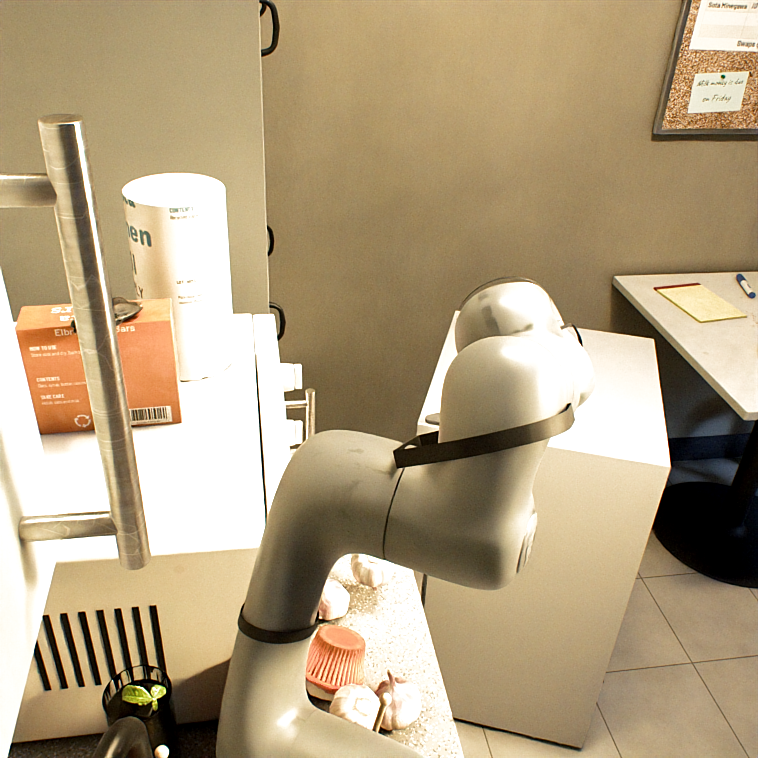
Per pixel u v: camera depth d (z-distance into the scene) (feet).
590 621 5.233
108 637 2.443
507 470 1.536
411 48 6.216
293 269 7.092
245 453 2.696
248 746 1.688
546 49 6.381
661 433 4.733
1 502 0.867
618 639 6.892
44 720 2.611
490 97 6.522
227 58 3.230
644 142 6.948
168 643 2.501
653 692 6.444
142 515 0.944
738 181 7.300
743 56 6.591
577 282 7.627
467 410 1.558
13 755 2.664
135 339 2.615
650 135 6.921
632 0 6.276
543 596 5.218
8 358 0.918
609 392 5.104
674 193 7.266
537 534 4.953
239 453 2.695
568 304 7.749
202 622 2.473
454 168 6.809
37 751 2.680
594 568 4.985
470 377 1.573
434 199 6.935
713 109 6.801
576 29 6.331
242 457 2.677
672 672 6.619
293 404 3.321
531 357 1.567
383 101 6.406
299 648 1.765
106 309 0.788
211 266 2.868
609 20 6.333
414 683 2.968
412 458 1.602
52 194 0.715
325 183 6.705
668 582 7.492
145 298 2.911
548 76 6.502
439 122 6.570
